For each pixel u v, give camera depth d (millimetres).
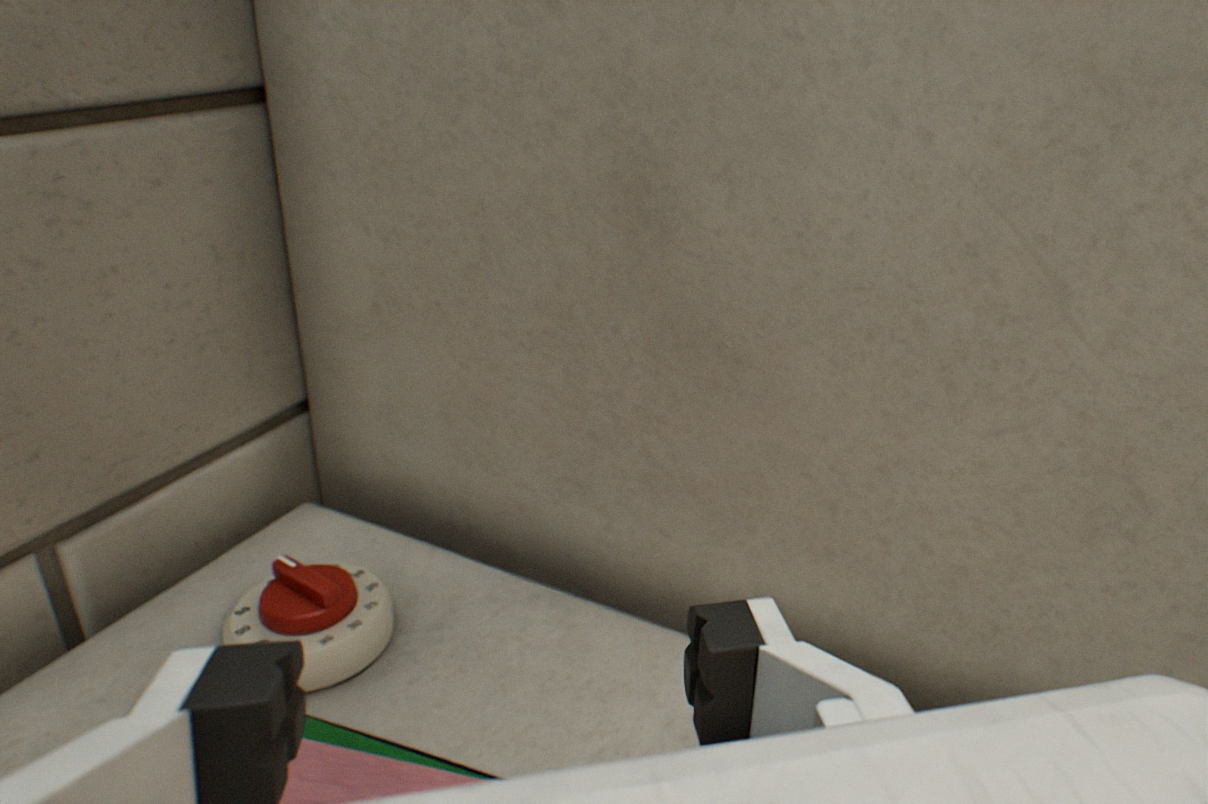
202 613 454
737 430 466
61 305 386
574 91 406
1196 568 432
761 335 437
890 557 477
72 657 417
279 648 116
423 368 504
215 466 491
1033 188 372
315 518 533
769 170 398
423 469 541
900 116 373
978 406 423
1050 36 344
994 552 458
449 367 499
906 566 477
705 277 431
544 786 87
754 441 467
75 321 394
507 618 494
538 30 398
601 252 440
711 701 131
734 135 395
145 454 447
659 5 379
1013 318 399
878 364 427
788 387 446
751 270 423
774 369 444
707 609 140
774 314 430
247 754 106
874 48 363
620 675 475
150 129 402
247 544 503
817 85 376
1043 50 347
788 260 415
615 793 86
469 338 486
